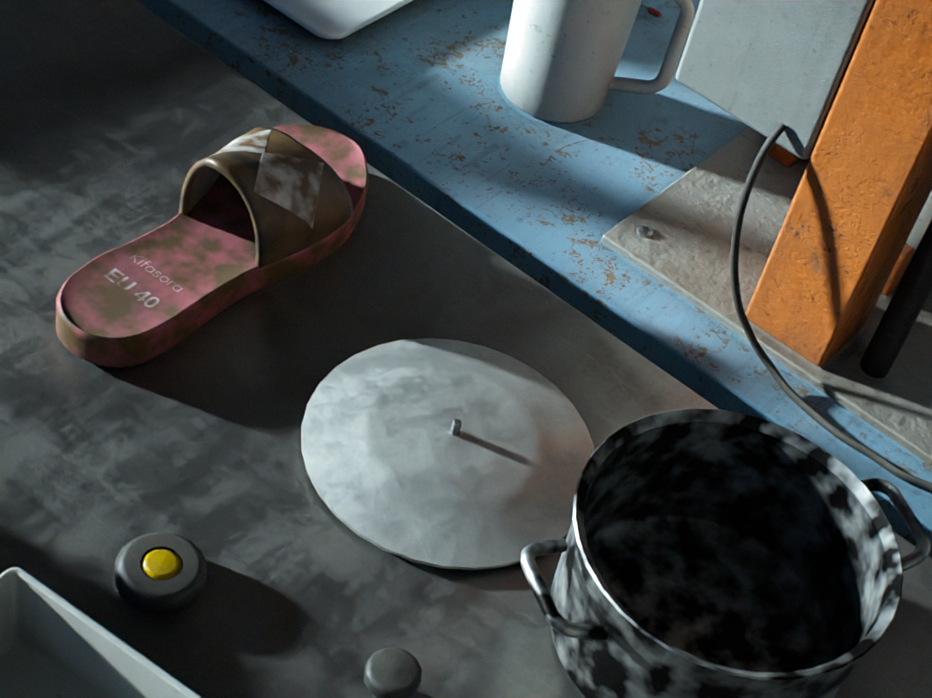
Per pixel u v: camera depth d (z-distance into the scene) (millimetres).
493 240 1360
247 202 1136
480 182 1383
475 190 1375
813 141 1198
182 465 1071
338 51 1467
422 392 1123
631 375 1194
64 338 1108
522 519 1073
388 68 1463
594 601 955
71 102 1285
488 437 1105
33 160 1235
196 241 1173
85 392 1097
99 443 1071
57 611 875
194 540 1034
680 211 1390
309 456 1084
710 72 1223
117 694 882
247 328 1160
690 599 1065
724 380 1278
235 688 970
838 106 1169
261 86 1451
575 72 1410
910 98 1130
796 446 1041
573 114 1446
